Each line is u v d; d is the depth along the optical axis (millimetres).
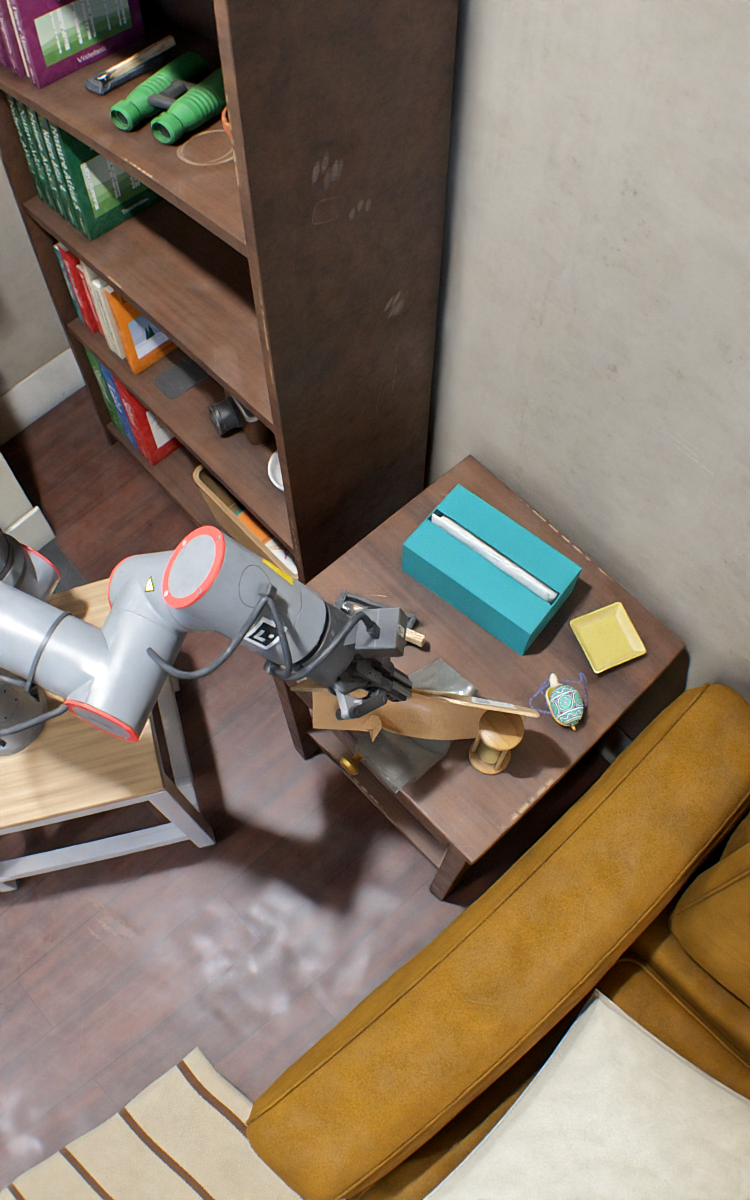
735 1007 1125
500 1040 957
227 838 1683
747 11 539
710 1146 924
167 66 966
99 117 997
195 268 1292
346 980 1561
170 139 950
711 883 1020
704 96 640
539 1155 935
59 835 1678
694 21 586
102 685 778
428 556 1208
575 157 816
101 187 1258
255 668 1840
